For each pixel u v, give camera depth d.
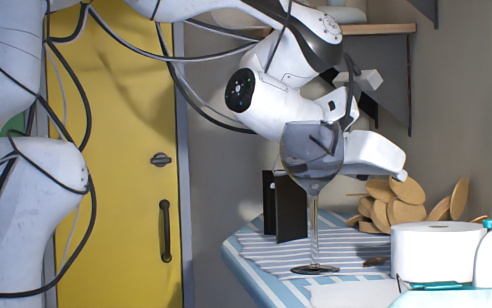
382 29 2.484
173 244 2.455
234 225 2.899
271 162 2.899
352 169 2.090
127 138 2.428
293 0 1.987
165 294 2.461
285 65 1.996
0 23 1.742
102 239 2.436
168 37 2.423
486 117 2.108
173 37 2.426
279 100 1.959
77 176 1.711
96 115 2.416
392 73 2.560
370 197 2.322
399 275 1.817
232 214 2.896
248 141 2.888
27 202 1.696
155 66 2.424
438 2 2.345
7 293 1.706
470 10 2.165
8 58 1.736
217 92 2.870
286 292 1.776
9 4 1.752
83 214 2.427
